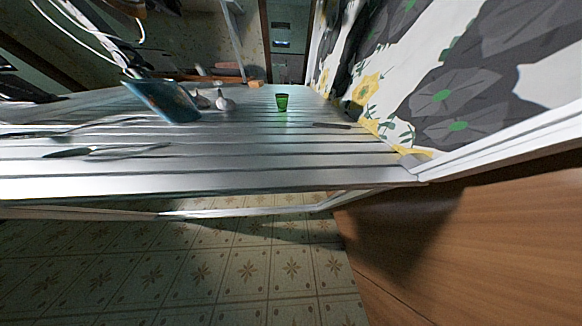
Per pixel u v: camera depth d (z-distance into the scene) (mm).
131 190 132
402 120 203
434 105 160
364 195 274
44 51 980
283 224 688
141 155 180
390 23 217
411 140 190
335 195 375
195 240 611
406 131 197
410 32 185
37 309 430
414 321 240
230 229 657
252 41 1040
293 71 4784
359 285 417
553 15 89
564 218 111
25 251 552
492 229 149
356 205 431
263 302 462
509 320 138
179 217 523
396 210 277
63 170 150
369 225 366
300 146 215
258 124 284
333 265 556
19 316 417
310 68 729
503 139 98
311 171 166
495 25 113
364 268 390
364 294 391
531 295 126
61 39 990
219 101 315
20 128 227
